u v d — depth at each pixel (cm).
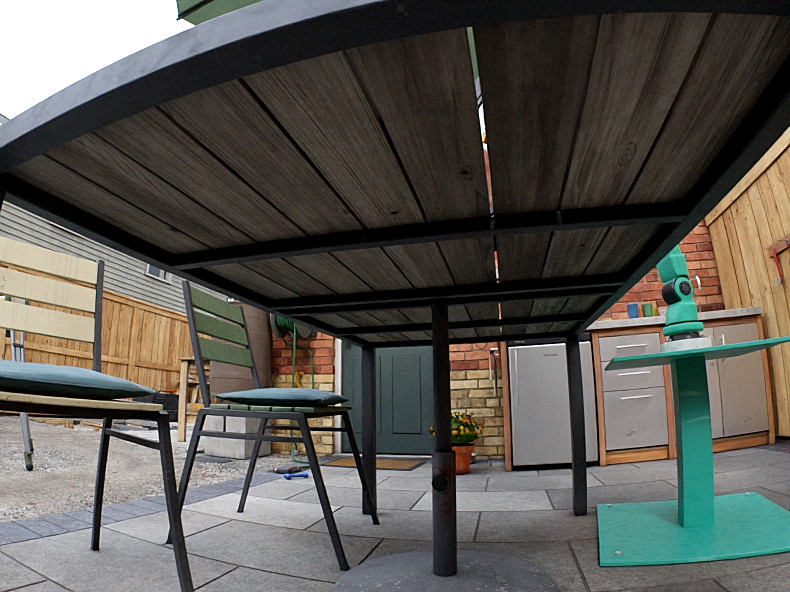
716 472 171.7
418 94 34.2
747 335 230.9
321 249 64.4
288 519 149.7
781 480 131.7
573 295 95.4
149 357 681.4
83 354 543.7
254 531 131.8
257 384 163.8
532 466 262.4
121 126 35.5
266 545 118.5
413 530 138.9
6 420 362.8
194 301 137.2
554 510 152.5
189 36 26.9
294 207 55.1
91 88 29.1
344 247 63.7
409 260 76.9
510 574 82.3
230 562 101.4
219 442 310.8
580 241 67.7
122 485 175.3
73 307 100.4
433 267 81.0
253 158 43.1
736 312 234.2
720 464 186.9
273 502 175.5
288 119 37.1
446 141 41.1
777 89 27.6
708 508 103.8
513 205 55.1
